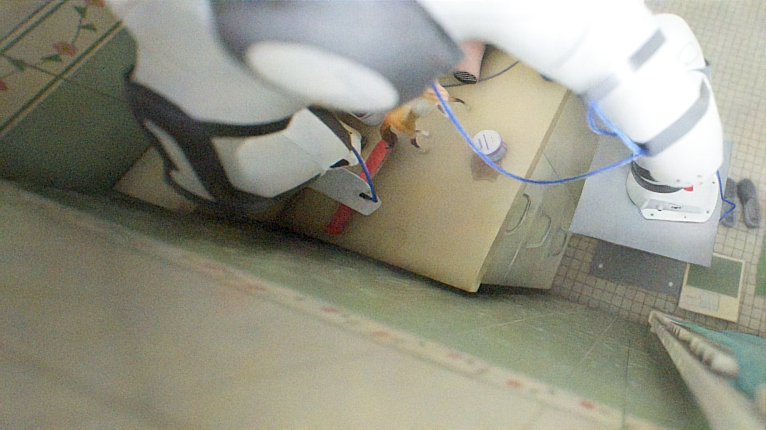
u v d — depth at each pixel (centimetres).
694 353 41.7
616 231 70.4
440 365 26.9
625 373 45.2
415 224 67.0
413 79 21.1
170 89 25.8
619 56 27.2
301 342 22.8
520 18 21.7
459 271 64.2
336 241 65.6
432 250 65.4
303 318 27.0
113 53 43.5
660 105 32.3
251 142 39.5
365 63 18.5
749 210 156.0
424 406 20.0
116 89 44.6
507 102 77.0
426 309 43.4
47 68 39.4
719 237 152.8
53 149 41.5
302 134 42.7
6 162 38.8
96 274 22.6
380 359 24.3
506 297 81.6
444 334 35.4
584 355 47.6
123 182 47.0
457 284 63.4
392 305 39.8
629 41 27.0
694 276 141.6
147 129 28.4
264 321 24.1
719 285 140.6
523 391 27.2
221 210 38.8
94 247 27.1
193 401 14.2
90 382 13.4
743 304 143.3
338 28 17.0
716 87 180.2
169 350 17.1
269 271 36.8
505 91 77.9
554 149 92.2
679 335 55.1
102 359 14.9
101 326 17.2
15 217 27.8
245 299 26.9
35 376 12.8
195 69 23.8
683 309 142.1
